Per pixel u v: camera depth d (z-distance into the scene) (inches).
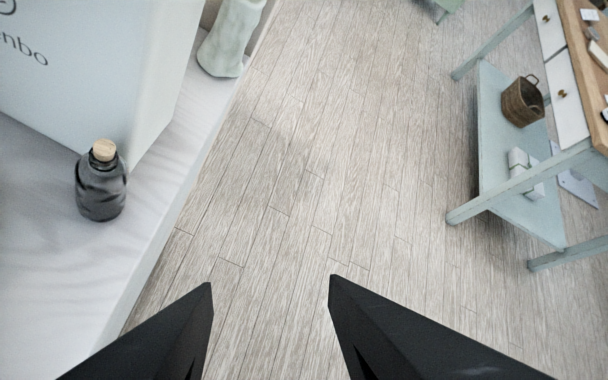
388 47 97.70
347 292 3.12
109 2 8.62
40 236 12.66
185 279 49.95
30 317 11.65
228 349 48.79
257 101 68.94
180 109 17.30
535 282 84.93
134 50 9.46
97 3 8.74
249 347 50.11
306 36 83.69
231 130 63.52
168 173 15.72
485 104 90.43
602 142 53.86
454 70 106.27
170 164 15.93
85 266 12.91
